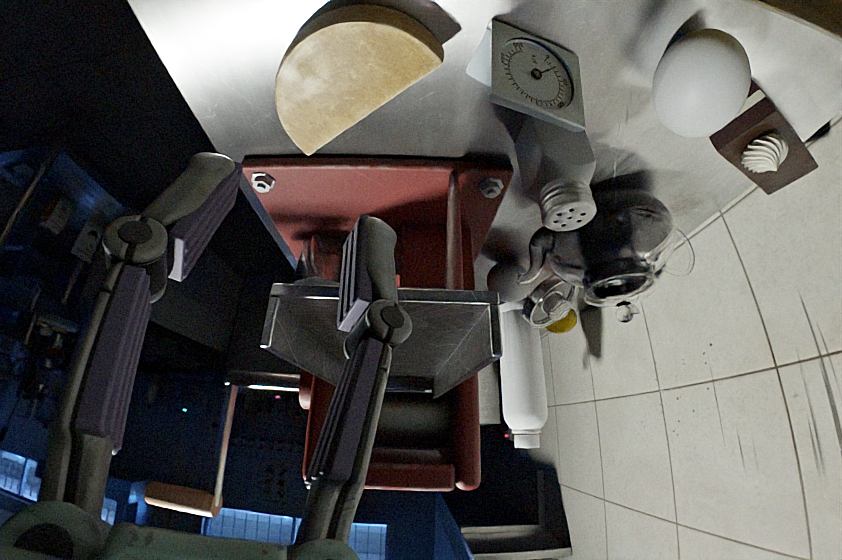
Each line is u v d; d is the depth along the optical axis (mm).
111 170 1411
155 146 1284
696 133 185
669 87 174
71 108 1051
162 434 3563
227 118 265
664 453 420
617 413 552
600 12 173
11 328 849
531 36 190
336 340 167
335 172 311
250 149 300
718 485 316
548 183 228
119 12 756
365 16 171
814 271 232
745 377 305
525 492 948
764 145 187
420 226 387
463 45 205
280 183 327
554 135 232
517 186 339
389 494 3374
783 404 254
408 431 335
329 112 228
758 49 168
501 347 102
